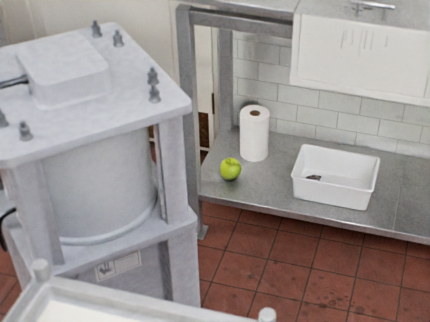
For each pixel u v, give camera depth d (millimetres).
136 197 1654
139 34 2437
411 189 2294
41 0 2445
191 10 1805
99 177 1532
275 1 1730
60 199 1550
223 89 2400
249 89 2474
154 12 2362
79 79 1445
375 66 1743
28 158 1344
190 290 1909
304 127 2526
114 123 1419
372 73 1758
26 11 2490
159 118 1461
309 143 2469
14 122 1410
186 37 1854
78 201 1557
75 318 1027
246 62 2401
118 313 1039
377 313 2147
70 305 1044
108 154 1508
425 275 2275
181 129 1538
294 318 2122
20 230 1678
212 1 1730
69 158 1471
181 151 1578
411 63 1712
